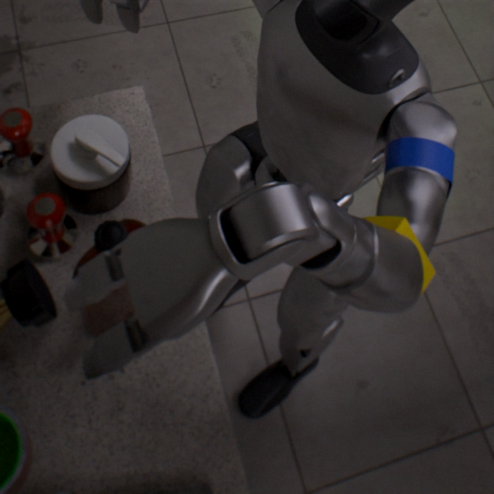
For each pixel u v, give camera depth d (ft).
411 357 5.974
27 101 6.861
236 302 6.064
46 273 3.131
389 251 2.282
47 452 2.770
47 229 2.975
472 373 5.960
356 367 5.885
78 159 3.097
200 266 1.983
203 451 2.830
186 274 1.991
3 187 3.318
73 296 2.235
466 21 7.976
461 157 7.045
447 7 8.055
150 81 7.123
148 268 2.038
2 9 7.389
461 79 7.548
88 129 3.085
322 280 2.272
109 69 7.145
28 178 3.354
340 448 5.553
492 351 6.074
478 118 7.309
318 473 5.446
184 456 2.814
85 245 3.215
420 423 5.710
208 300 1.975
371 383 5.831
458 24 7.941
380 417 5.702
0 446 2.764
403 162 2.726
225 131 6.916
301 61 3.061
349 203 4.018
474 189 6.873
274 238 1.909
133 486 2.741
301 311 4.101
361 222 2.304
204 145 6.816
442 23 7.924
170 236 2.039
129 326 2.074
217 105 7.060
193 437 2.852
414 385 5.859
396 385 5.844
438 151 2.745
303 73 3.062
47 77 7.020
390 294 2.264
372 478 5.466
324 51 3.003
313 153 3.236
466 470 5.564
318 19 2.853
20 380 2.894
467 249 6.539
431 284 6.328
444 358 5.999
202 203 4.537
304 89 3.073
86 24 7.403
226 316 5.988
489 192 6.873
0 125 3.156
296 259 2.089
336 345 5.962
